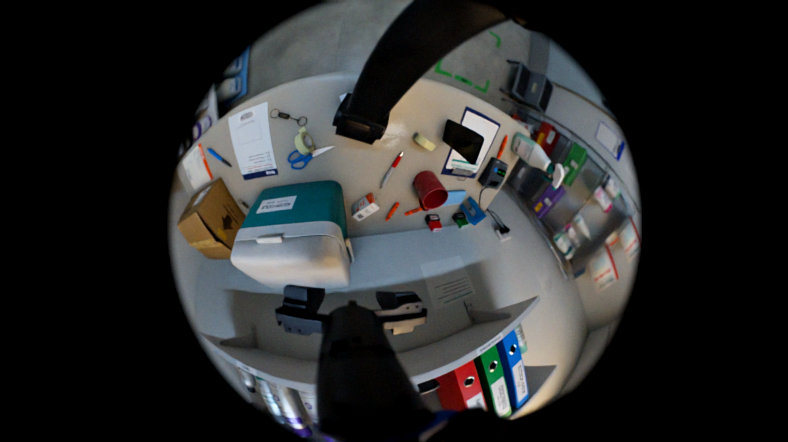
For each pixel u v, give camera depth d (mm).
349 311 96
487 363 170
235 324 174
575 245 633
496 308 467
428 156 380
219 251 180
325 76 143
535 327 382
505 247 704
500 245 708
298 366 165
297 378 102
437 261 590
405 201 508
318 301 144
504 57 400
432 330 403
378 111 125
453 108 268
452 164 416
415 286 507
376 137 171
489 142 364
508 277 575
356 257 544
